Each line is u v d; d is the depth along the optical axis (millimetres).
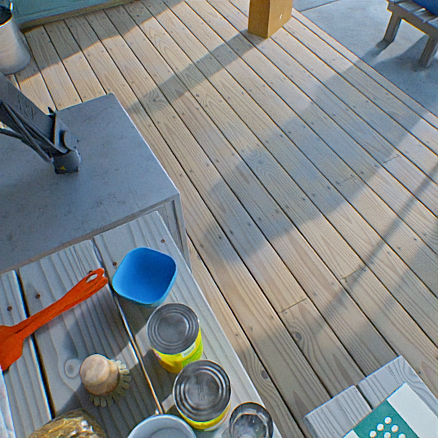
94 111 1023
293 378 1313
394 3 2298
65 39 2578
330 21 2692
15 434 559
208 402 492
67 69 2377
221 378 509
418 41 2535
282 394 1283
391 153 1938
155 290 686
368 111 2128
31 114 697
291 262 1576
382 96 2204
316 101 2181
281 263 1574
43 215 823
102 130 979
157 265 710
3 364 607
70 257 733
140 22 2702
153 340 538
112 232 766
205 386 504
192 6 2831
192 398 495
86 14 2771
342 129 2055
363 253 1599
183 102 2184
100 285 689
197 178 1849
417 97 2195
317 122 2078
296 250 1610
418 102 2170
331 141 1991
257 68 2372
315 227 1678
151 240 755
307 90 2241
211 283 1523
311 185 1818
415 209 1731
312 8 2800
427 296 1485
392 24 2457
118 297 685
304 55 2451
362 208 1736
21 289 710
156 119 2100
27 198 851
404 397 832
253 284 1520
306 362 1343
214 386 504
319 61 2411
